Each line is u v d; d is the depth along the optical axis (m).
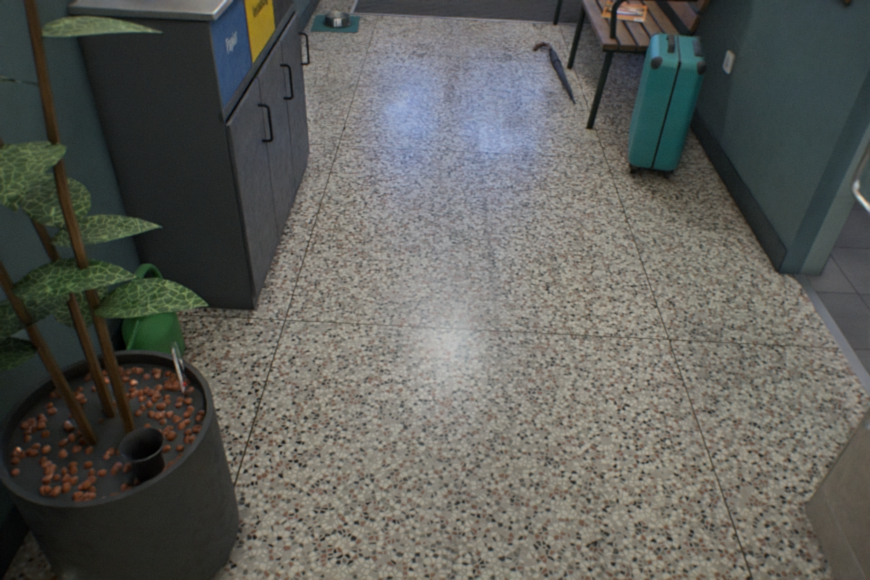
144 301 1.133
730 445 1.906
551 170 3.107
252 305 2.262
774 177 2.619
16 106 1.501
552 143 3.320
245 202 2.056
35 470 1.294
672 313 2.346
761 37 2.786
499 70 4.040
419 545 1.633
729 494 1.779
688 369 2.135
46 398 1.433
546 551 1.633
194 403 1.438
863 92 2.114
